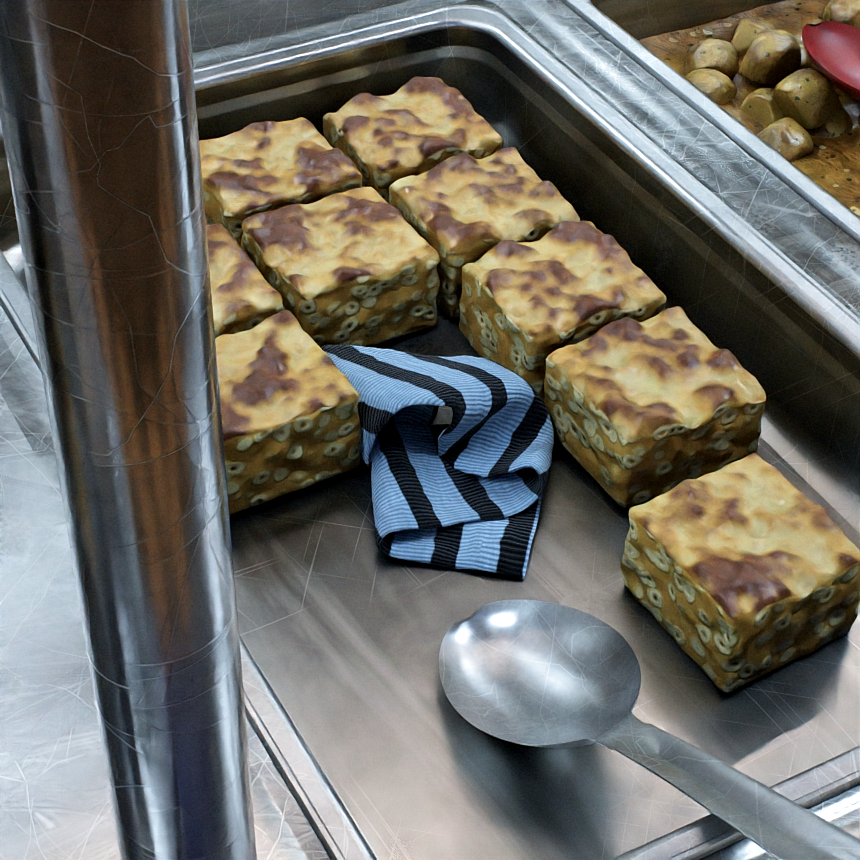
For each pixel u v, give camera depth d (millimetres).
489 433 801
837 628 721
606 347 796
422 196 883
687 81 938
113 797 406
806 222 846
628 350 795
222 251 848
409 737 689
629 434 754
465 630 721
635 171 890
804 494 794
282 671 714
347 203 878
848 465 790
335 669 715
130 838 410
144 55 281
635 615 739
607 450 770
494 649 717
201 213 312
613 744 631
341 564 759
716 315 853
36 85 281
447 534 766
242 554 763
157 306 311
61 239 300
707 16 1071
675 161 885
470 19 985
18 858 573
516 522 771
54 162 290
